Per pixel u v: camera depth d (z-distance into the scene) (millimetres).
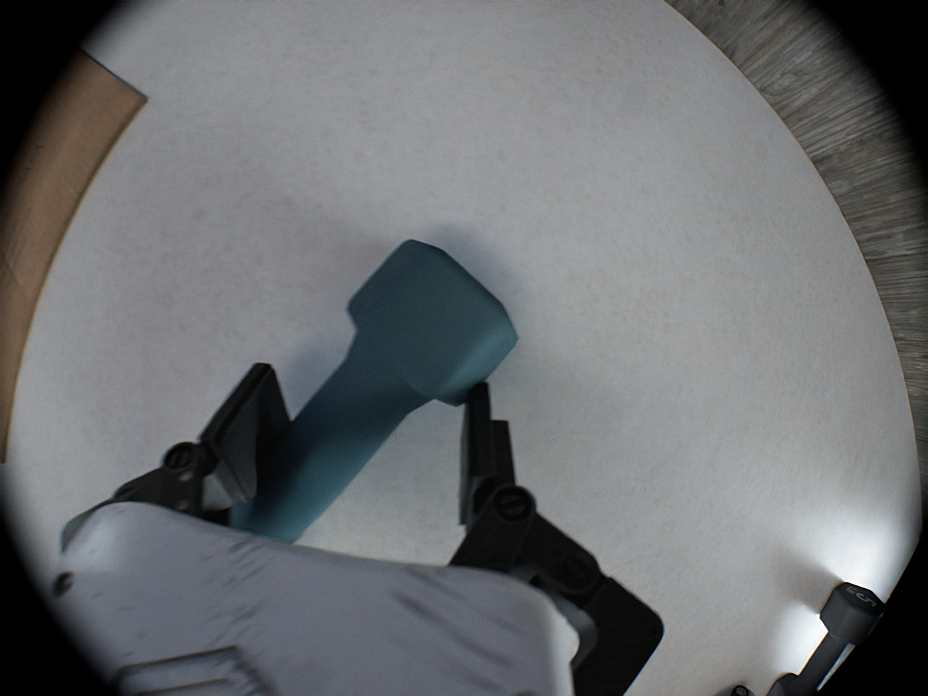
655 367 145
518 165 134
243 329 127
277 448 99
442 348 88
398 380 95
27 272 103
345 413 96
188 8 106
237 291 125
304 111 123
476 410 97
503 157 133
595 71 134
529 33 129
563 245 138
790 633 188
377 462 136
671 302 144
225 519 78
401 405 100
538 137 134
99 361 118
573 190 137
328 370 131
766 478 160
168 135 115
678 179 141
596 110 135
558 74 132
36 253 103
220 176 121
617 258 140
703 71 140
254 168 122
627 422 145
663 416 147
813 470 167
